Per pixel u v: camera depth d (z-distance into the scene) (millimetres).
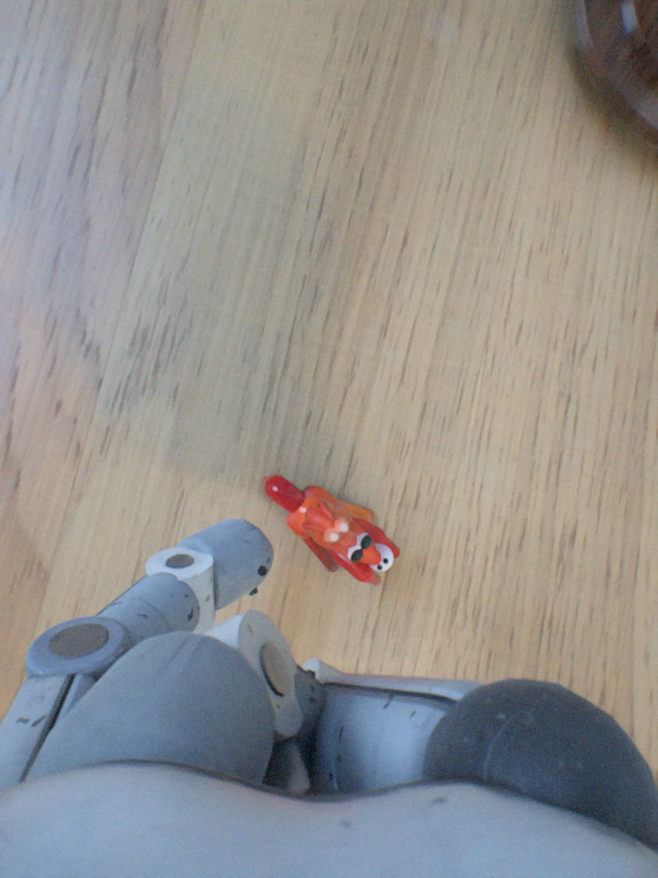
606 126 221
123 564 188
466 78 214
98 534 187
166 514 190
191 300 195
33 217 189
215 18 201
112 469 189
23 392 186
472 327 209
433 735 51
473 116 213
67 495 186
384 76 209
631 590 213
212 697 54
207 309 196
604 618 211
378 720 60
